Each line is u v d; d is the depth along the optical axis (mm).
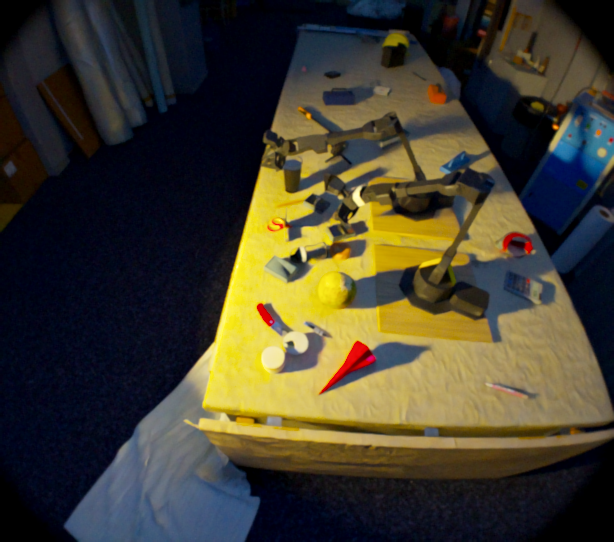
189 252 2288
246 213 2575
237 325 1013
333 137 1164
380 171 1582
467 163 1676
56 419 1521
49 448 1426
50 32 2449
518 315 1072
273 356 905
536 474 1430
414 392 897
